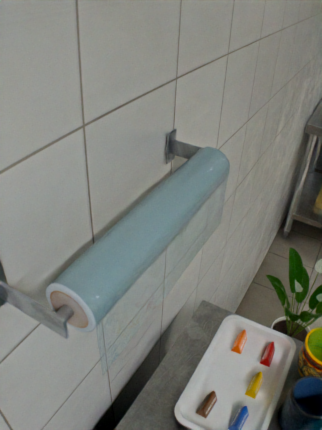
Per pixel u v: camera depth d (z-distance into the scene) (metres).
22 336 0.401
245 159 1.026
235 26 0.644
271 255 2.322
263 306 1.996
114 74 0.392
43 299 0.415
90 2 0.320
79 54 0.334
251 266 1.890
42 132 0.329
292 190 2.502
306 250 2.370
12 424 0.435
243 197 1.164
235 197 1.068
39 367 0.452
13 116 0.293
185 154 0.560
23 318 0.393
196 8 0.496
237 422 0.598
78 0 0.306
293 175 2.259
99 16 0.337
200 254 0.939
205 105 0.644
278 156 1.514
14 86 0.283
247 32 0.710
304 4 1.088
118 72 0.396
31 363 0.433
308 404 0.641
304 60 1.380
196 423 0.618
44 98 0.316
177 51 0.493
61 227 0.403
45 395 0.487
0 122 0.284
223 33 0.607
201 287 1.071
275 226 2.271
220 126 0.751
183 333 0.779
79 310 0.309
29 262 0.373
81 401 0.600
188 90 0.564
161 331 0.869
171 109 0.537
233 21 0.628
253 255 1.816
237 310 1.970
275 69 1.007
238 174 1.011
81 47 0.333
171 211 0.402
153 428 0.614
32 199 0.348
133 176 0.506
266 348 0.738
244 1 0.642
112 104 0.408
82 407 0.612
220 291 1.358
